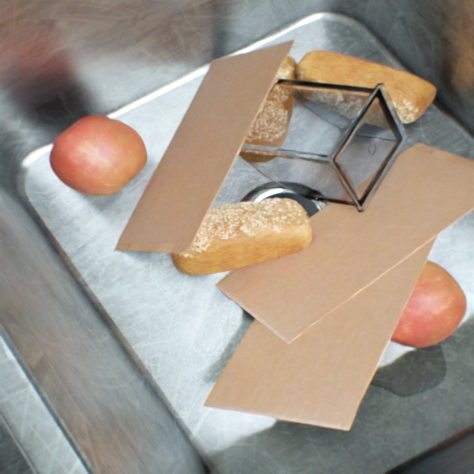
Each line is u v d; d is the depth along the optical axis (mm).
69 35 652
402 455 646
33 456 398
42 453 398
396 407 660
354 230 679
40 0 601
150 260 726
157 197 721
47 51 656
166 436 601
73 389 463
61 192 759
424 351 673
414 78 703
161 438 581
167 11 685
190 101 778
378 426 656
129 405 563
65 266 724
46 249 698
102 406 495
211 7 710
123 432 496
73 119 761
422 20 679
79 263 732
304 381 574
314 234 699
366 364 561
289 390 574
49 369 448
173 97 781
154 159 760
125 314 711
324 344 594
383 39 767
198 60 774
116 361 630
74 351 530
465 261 696
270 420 667
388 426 655
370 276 626
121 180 699
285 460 654
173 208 690
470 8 605
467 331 675
